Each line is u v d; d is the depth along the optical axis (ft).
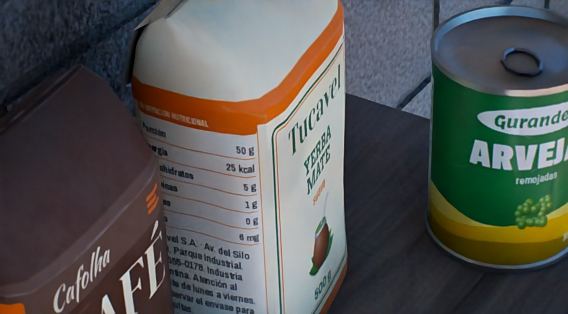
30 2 1.793
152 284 1.565
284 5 1.644
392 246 2.041
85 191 1.419
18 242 1.342
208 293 1.750
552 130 1.843
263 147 1.594
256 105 1.564
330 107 1.759
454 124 1.884
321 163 1.768
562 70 1.862
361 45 2.695
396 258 2.017
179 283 1.763
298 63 1.630
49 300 1.375
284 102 1.593
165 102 1.599
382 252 2.030
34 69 1.863
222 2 1.582
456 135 1.890
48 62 1.884
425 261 2.008
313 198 1.759
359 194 2.156
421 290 1.953
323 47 1.681
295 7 1.655
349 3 2.597
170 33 1.540
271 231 1.668
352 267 2.004
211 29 1.543
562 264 1.988
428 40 2.976
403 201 2.135
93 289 1.439
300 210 1.717
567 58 1.888
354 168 2.217
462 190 1.931
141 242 1.515
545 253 1.971
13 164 1.376
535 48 1.910
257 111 1.567
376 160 2.233
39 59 1.843
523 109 1.816
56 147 1.416
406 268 1.996
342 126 1.829
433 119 1.943
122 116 1.499
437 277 1.976
